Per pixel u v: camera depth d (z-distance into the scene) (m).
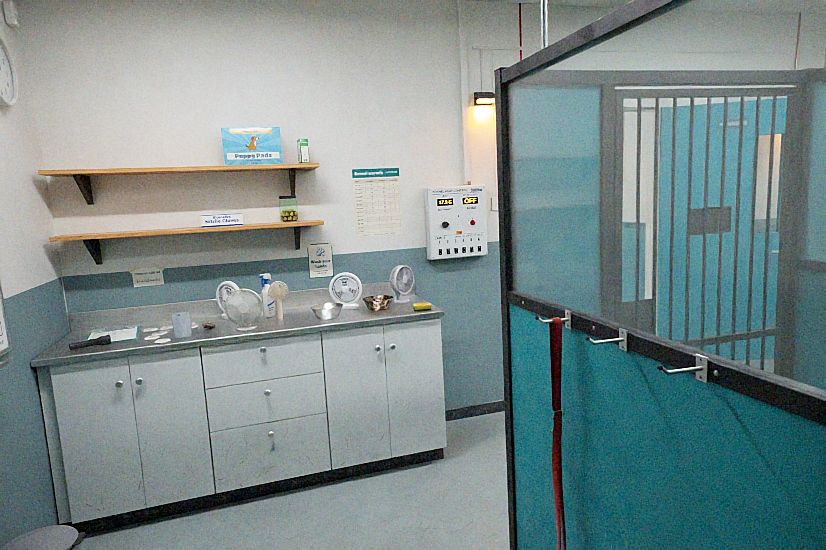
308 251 3.307
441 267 3.576
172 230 2.852
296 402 2.837
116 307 3.039
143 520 2.754
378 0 3.246
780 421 0.801
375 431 2.988
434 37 3.372
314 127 3.228
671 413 1.010
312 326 2.793
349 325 2.846
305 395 2.847
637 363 1.087
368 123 3.318
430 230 3.433
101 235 2.761
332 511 2.736
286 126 3.181
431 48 3.375
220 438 2.747
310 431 2.879
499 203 1.597
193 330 2.849
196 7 2.972
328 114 3.242
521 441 1.627
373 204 3.388
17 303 2.384
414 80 3.368
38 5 2.772
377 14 3.254
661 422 1.038
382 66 3.300
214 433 2.735
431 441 3.096
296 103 3.181
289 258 3.280
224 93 3.063
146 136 2.977
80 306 2.988
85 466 2.582
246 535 2.586
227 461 2.771
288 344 2.787
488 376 3.781
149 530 2.679
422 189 3.471
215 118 3.065
